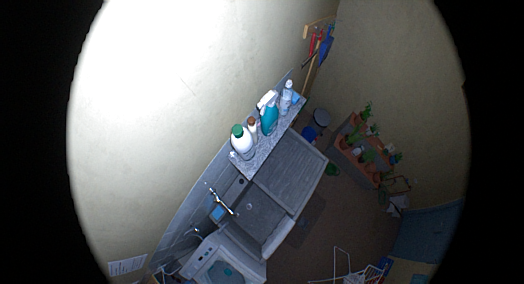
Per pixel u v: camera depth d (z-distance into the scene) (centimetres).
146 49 9.3
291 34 45.3
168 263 49.2
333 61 121.2
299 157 111.5
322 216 162.8
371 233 141.8
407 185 114.5
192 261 57.4
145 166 19.1
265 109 49.1
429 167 57.7
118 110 8.4
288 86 51.3
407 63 47.0
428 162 58.9
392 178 136.9
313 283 117.5
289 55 57.1
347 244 141.1
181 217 46.4
